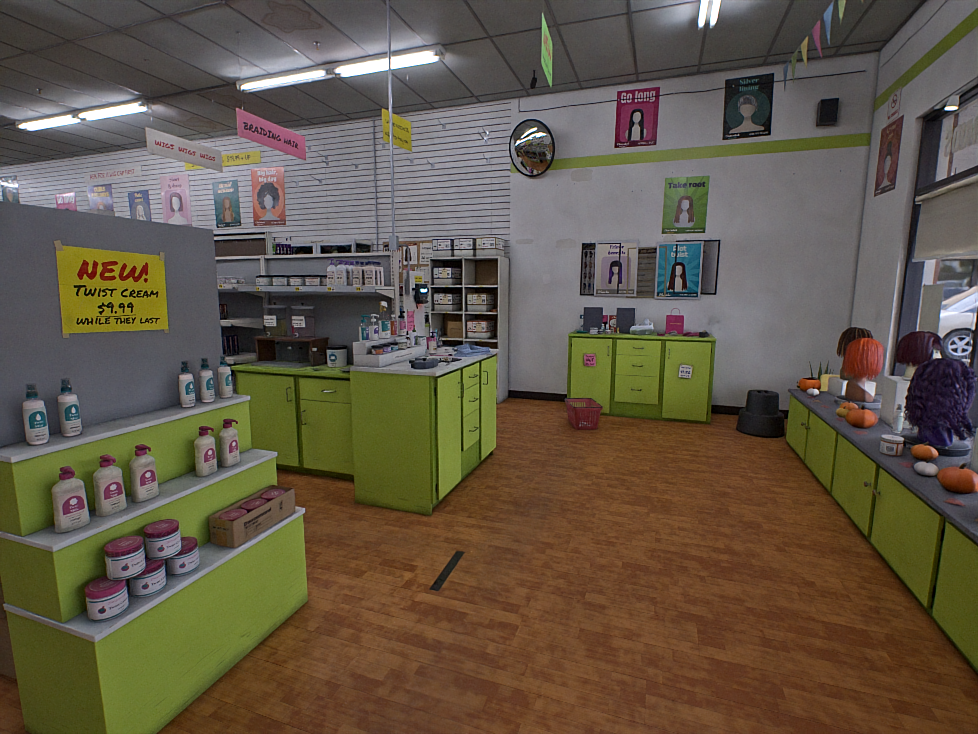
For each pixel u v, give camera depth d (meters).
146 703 1.486
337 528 2.844
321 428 3.504
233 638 1.792
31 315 1.483
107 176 8.173
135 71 5.084
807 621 2.050
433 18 4.085
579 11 3.984
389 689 1.697
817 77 4.792
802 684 1.721
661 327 5.592
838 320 5.011
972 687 1.705
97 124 6.724
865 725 1.556
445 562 2.493
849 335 4.002
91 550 1.438
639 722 1.569
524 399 6.214
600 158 5.560
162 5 3.910
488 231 6.115
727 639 1.944
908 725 1.556
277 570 1.989
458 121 6.051
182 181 7.646
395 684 1.719
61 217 1.544
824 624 2.031
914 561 2.192
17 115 6.374
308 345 3.949
